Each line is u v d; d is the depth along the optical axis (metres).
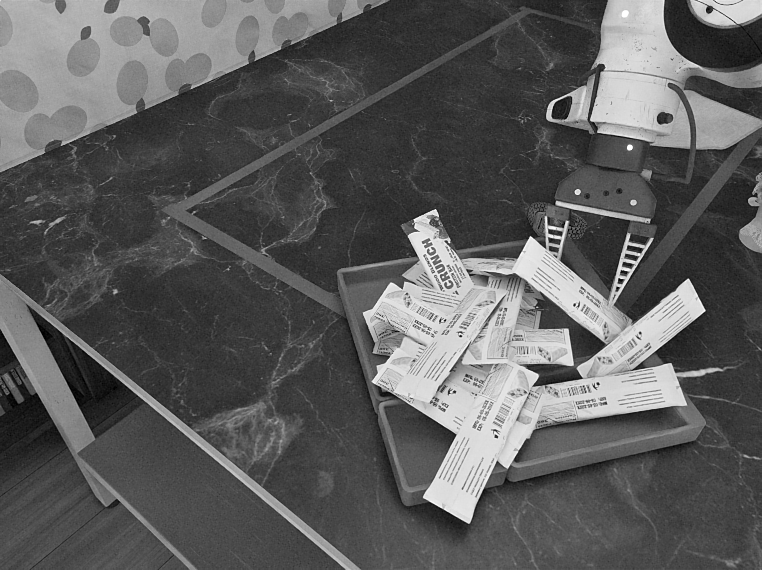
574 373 0.674
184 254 0.832
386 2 1.477
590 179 0.643
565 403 0.642
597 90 0.619
